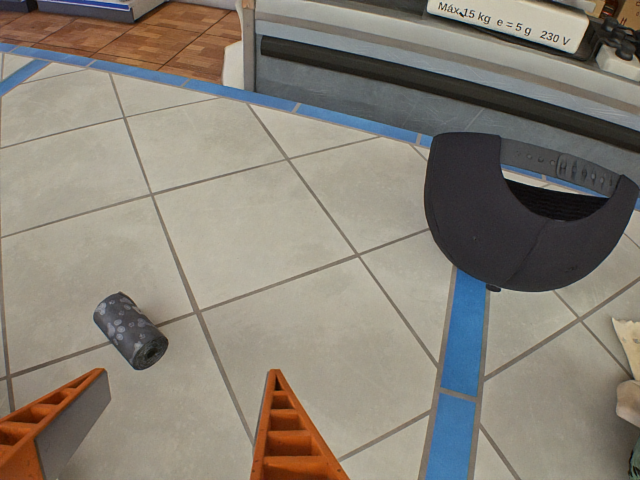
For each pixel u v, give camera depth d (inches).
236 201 20.24
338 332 16.20
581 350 16.51
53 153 21.39
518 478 13.07
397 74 38.95
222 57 95.01
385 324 16.61
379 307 17.10
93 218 18.73
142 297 16.35
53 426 5.11
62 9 105.77
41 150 21.47
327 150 23.43
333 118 25.54
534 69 35.52
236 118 24.67
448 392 14.96
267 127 24.34
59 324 15.18
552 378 15.60
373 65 39.04
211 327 15.82
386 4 50.76
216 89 26.60
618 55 34.70
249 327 15.99
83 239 17.90
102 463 12.26
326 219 20.01
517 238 13.58
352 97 42.71
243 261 17.98
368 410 14.31
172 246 18.13
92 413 6.20
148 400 13.77
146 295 16.43
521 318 17.33
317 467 4.49
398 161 23.39
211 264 17.72
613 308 18.06
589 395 15.20
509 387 15.25
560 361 16.11
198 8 113.42
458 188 14.37
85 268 16.94
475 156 13.79
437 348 16.11
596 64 36.45
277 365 15.10
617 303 18.27
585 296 18.38
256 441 4.88
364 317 16.74
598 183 12.60
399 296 17.54
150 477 12.19
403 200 21.36
